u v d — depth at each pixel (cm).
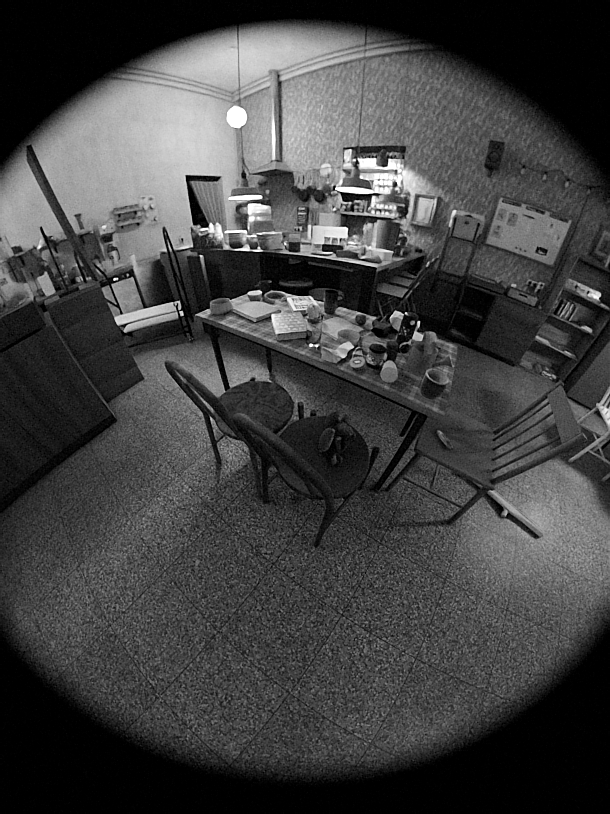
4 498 89.2
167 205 260.5
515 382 206.4
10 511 89.9
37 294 180.0
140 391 183.2
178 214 281.8
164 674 54.9
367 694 53.9
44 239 88.7
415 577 88.3
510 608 69.6
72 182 149.2
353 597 83.9
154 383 191.6
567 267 146.4
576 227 124.9
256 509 114.9
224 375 156.1
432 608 77.0
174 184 249.1
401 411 170.6
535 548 88.3
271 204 324.6
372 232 209.7
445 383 65.0
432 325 300.8
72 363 112.1
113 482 118.8
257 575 90.7
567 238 137.2
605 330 138.7
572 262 137.2
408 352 93.7
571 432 50.4
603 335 141.2
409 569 91.4
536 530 92.7
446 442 91.8
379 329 108.8
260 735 42.2
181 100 172.9
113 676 49.0
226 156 279.2
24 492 101.9
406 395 72.7
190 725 41.8
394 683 56.0
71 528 93.4
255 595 84.1
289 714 49.0
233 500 118.0
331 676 60.1
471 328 266.2
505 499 109.0
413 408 72.0
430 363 77.4
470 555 92.6
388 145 186.5
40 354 92.9
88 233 194.8
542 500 108.9
